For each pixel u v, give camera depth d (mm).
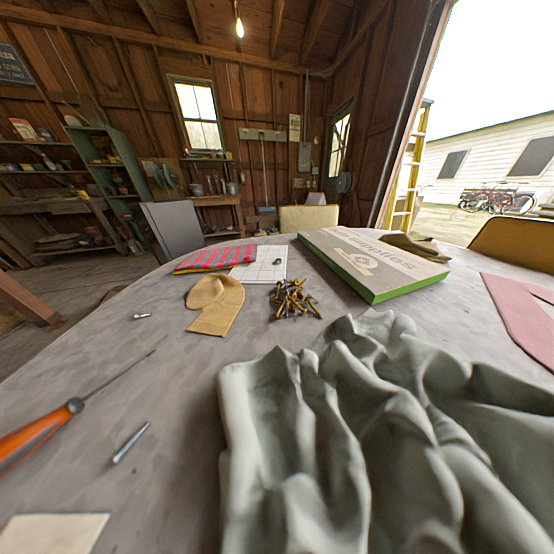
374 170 1956
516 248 412
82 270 2039
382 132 1769
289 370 143
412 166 1962
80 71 1756
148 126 2146
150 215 1404
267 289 309
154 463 115
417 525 79
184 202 1648
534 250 386
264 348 197
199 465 114
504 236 431
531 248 390
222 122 2373
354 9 1821
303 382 153
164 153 2398
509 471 99
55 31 1629
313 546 75
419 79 1275
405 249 440
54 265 2198
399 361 146
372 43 1730
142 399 151
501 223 436
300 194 3452
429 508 82
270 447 120
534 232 386
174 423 135
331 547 76
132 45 1823
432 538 77
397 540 83
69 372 174
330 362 164
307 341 205
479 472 84
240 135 2510
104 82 1892
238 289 307
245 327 227
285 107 2585
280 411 138
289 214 736
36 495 103
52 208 1859
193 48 1930
